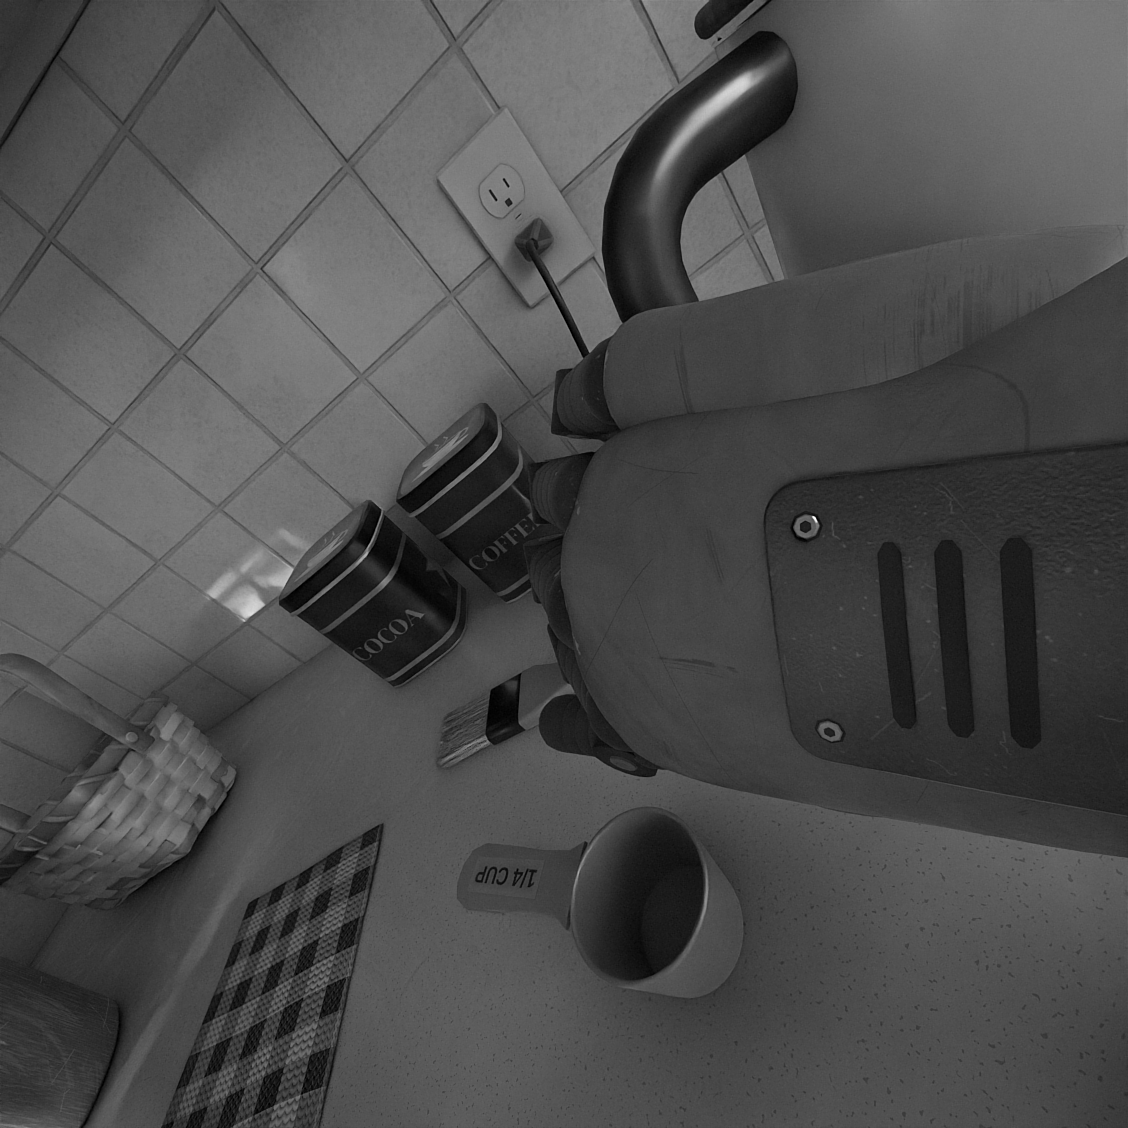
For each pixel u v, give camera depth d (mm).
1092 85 130
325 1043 281
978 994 153
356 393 515
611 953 198
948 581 53
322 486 569
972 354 55
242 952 374
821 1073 162
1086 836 57
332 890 357
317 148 411
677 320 78
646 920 220
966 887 169
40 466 551
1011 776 55
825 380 65
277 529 597
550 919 250
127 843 487
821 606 62
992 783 57
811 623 63
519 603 462
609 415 92
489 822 314
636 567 79
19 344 485
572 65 388
